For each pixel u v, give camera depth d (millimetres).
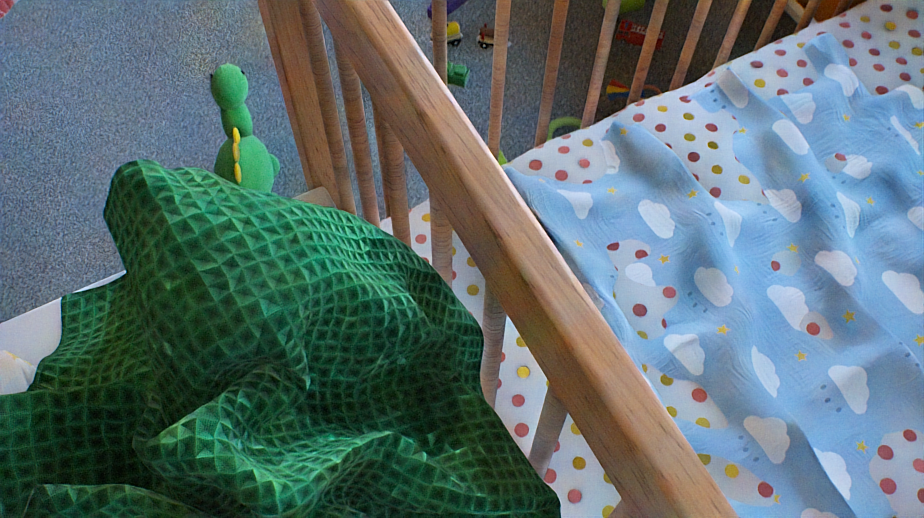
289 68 812
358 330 424
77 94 1703
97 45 1764
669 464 386
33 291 1496
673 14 1814
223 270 379
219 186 401
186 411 400
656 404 400
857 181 1091
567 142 1145
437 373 472
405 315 440
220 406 375
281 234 394
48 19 1798
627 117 1173
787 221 1074
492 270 480
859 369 966
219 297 377
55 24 1791
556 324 421
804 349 996
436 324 512
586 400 426
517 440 950
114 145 1645
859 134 1141
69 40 1770
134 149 1641
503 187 456
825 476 905
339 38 579
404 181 660
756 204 1087
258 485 362
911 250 1049
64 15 1803
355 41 542
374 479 416
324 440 419
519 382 979
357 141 719
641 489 408
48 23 1792
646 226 1076
